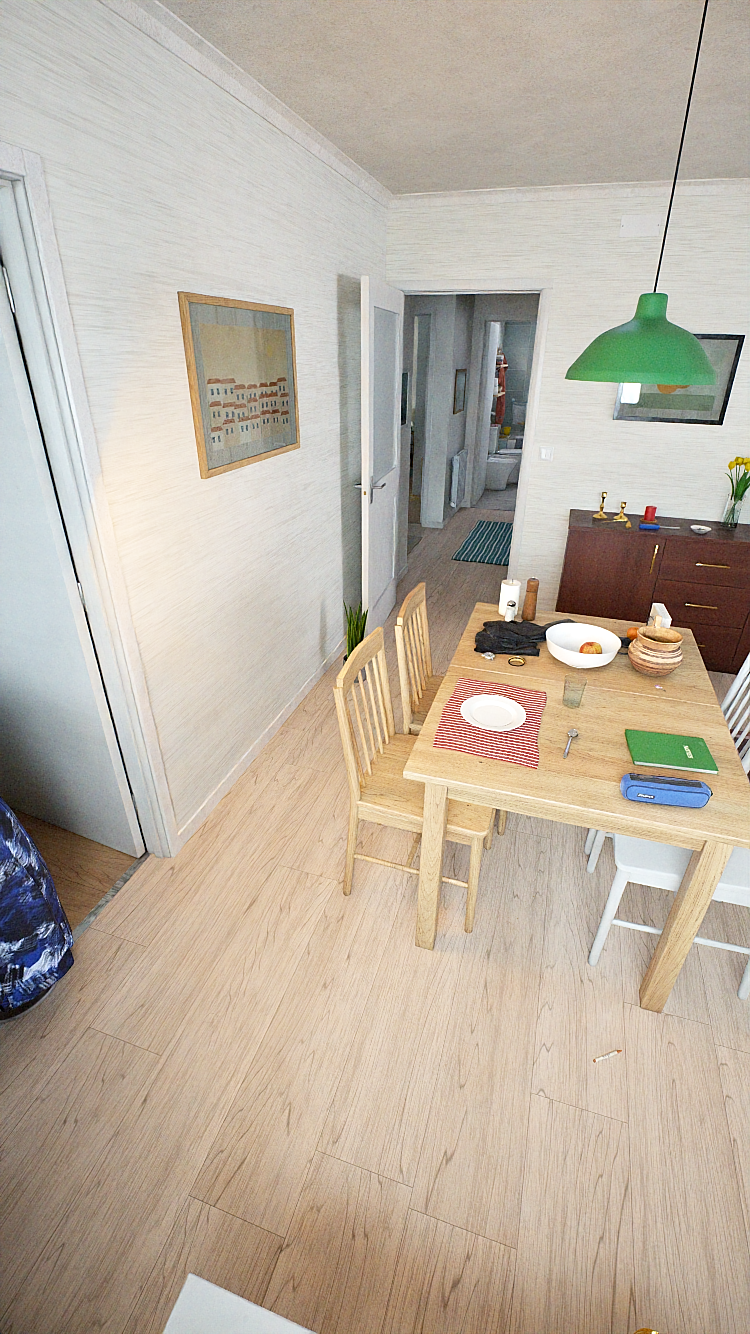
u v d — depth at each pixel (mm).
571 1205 1278
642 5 1389
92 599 1677
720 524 3407
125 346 1570
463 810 1771
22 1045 1571
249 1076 1515
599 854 2212
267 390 2312
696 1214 1260
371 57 1683
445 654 3674
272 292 2249
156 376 1706
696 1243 1216
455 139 2343
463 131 2255
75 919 1934
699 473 3409
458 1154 1366
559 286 3200
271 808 2424
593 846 2078
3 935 1473
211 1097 1469
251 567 2436
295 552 2828
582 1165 1345
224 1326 803
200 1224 1244
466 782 1437
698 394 3223
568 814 1453
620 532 3266
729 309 3015
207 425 1969
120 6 1343
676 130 2181
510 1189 1305
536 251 3157
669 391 3259
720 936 1895
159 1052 1564
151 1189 1297
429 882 1704
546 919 1955
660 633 1936
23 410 1422
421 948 1856
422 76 1799
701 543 3173
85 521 1570
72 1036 1596
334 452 3102
